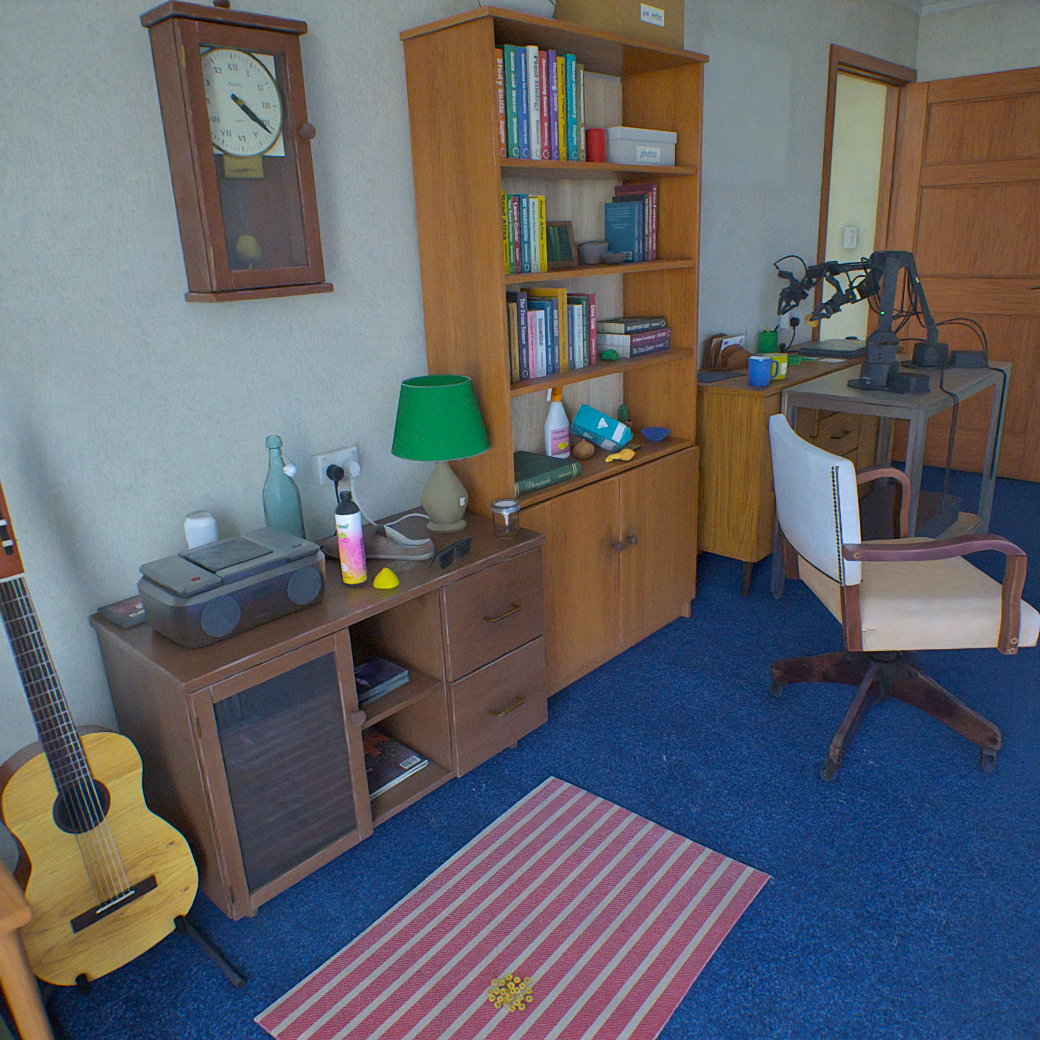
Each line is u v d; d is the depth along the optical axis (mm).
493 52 1855
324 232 1986
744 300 3480
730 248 3322
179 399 1807
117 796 1483
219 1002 1545
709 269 3240
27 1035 1089
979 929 1631
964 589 1987
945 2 4128
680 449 2838
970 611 1918
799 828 1934
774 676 2448
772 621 2953
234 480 1941
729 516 3044
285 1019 1499
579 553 2423
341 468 2071
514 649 2113
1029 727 2272
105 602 1774
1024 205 4035
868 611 1944
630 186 2603
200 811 1590
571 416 2757
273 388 1969
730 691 2521
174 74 1586
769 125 3360
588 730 2355
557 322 2309
